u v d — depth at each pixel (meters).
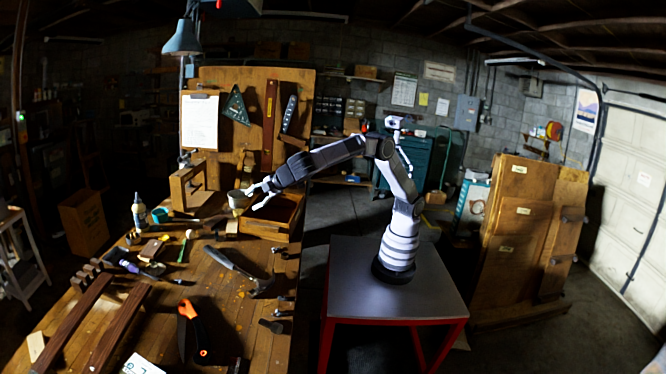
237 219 1.158
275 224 1.025
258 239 1.043
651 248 1.253
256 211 1.231
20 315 0.868
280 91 1.280
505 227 1.609
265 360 0.536
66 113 3.271
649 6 0.491
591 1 0.995
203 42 3.532
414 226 1.039
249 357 0.536
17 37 0.931
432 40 3.585
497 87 3.804
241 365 0.508
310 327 1.638
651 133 1.328
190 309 0.619
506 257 1.646
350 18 3.417
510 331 1.544
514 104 3.893
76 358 0.354
